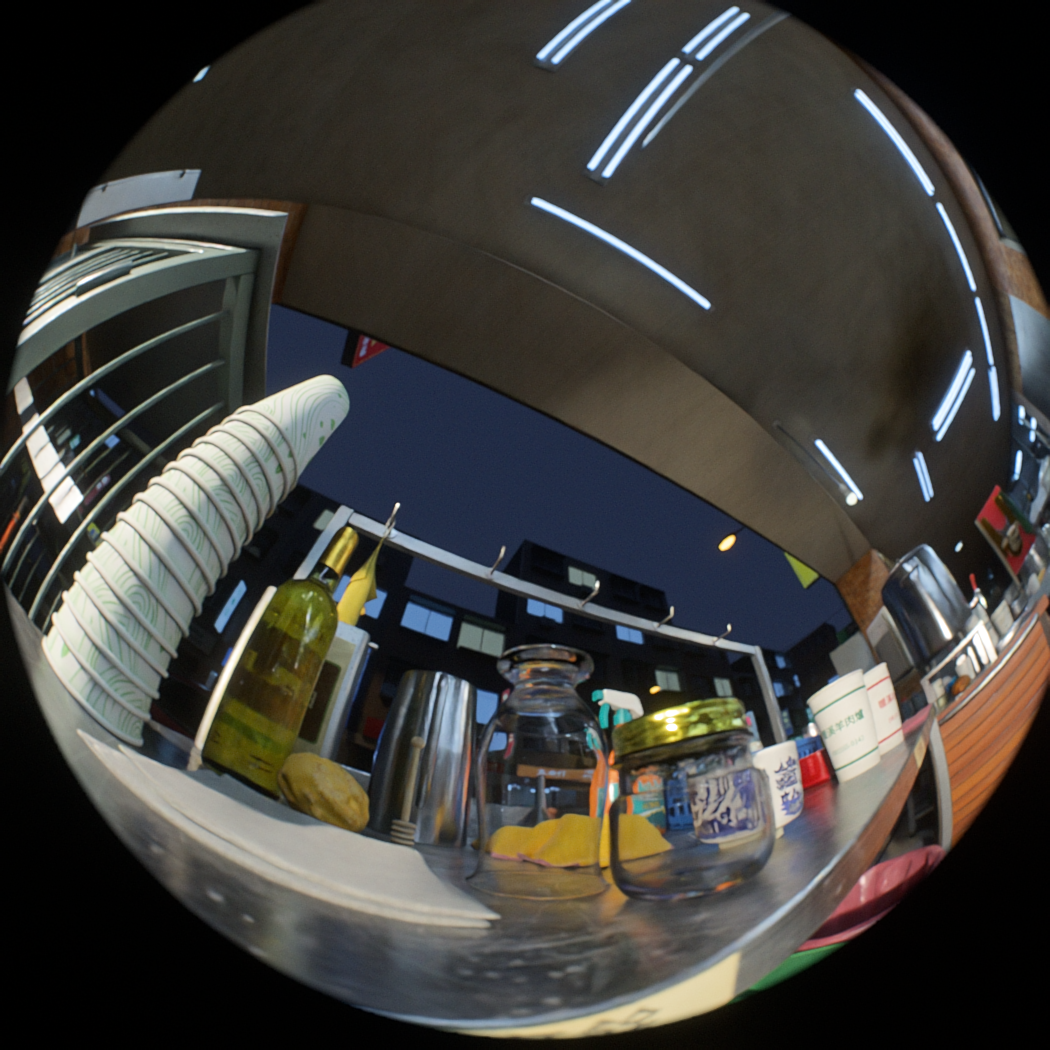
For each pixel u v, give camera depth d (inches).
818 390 73.06
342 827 4.59
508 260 61.74
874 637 56.15
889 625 49.93
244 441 6.24
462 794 10.06
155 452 8.06
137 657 2.28
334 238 44.82
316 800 4.74
